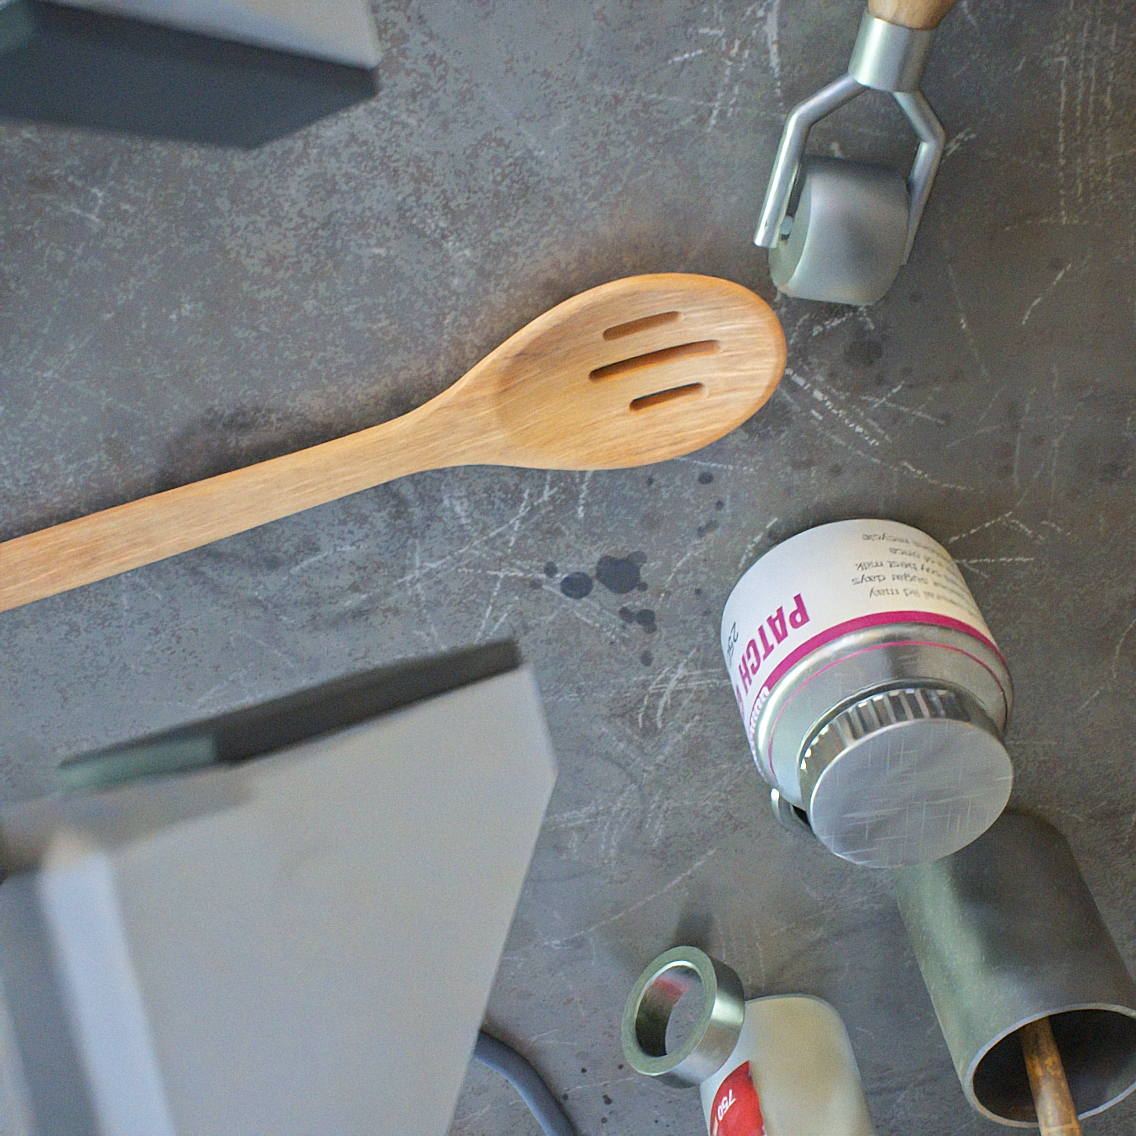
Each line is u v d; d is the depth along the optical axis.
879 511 0.538
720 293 0.462
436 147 0.447
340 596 0.532
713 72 0.444
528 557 0.532
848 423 0.516
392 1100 0.078
